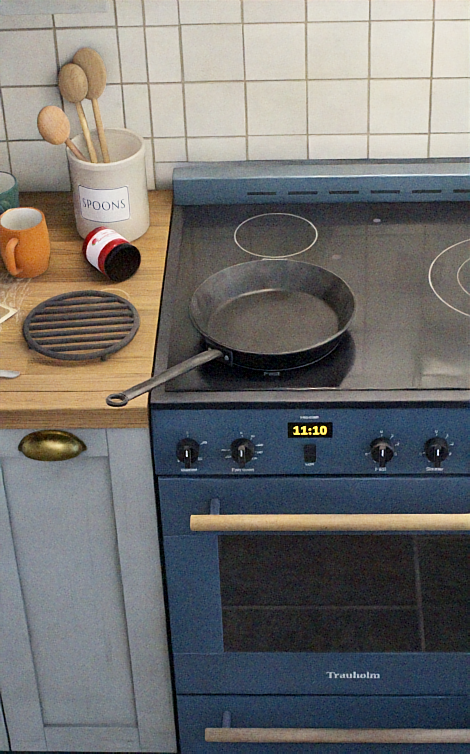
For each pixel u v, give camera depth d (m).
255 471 2.411
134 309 2.503
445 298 2.507
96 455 2.427
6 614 2.652
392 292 2.527
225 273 2.517
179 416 2.366
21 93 2.707
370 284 2.547
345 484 2.416
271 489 2.431
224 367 2.396
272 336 2.444
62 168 2.795
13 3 2.274
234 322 2.478
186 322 2.491
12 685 2.761
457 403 2.317
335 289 2.487
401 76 2.649
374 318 2.474
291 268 2.528
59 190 2.823
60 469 2.459
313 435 2.369
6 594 2.623
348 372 2.371
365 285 2.546
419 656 2.640
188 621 2.618
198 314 2.455
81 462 2.448
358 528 2.390
